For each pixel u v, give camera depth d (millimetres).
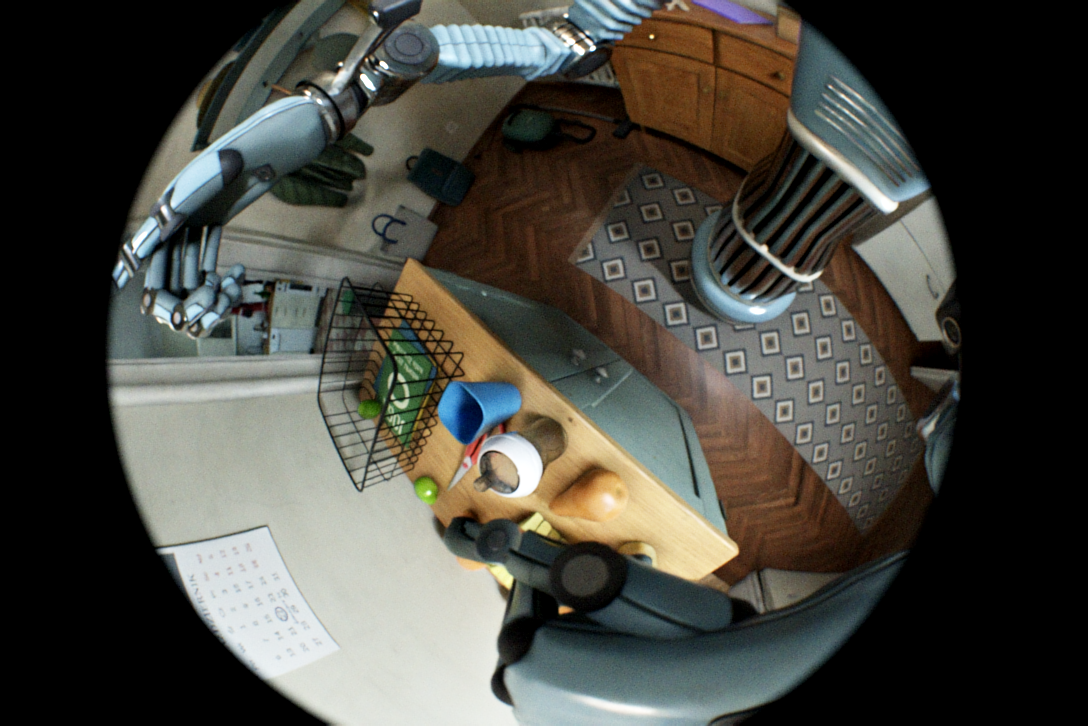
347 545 294
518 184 1407
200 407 213
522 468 219
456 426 293
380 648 158
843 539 414
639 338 1106
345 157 928
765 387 821
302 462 358
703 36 231
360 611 201
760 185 318
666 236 1021
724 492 887
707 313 953
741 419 877
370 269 1390
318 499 326
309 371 533
